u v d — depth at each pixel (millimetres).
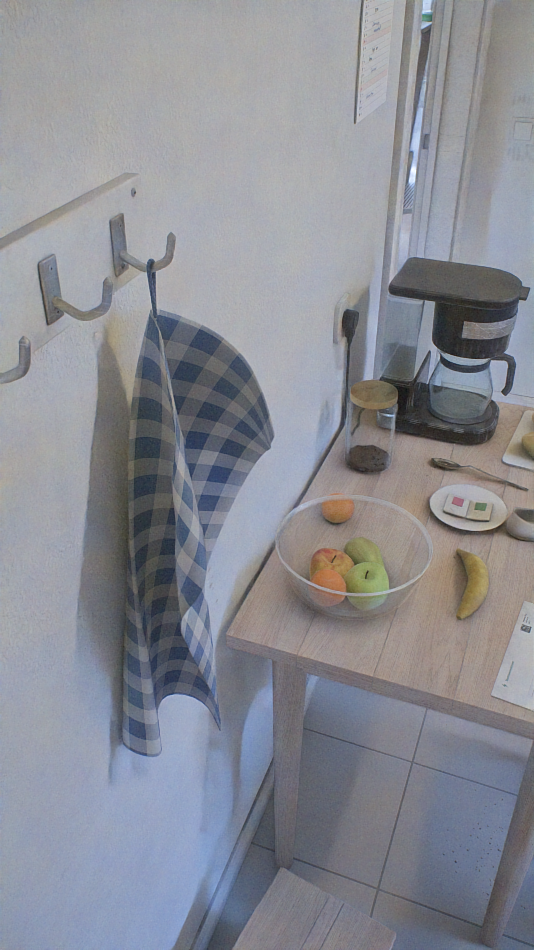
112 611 923
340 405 1791
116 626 941
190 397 865
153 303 742
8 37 571
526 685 1203
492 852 1781
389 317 1680
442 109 2676
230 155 966
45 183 645
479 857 1772
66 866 949
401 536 1488
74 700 880
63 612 817
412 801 1882
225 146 947
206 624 929
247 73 963
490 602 1348
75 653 859
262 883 1726
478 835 1813
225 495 980
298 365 1418
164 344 803
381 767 1956
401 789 1907
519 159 2802
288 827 1646
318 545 1468
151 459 855
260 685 1639
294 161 1181
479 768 1953
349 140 1425
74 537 806
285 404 1394
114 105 713
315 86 1199
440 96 2646
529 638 1280
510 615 1324
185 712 1236
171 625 1015
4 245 591
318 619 1317
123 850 1112
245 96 971
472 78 2595
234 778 1599
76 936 1020
